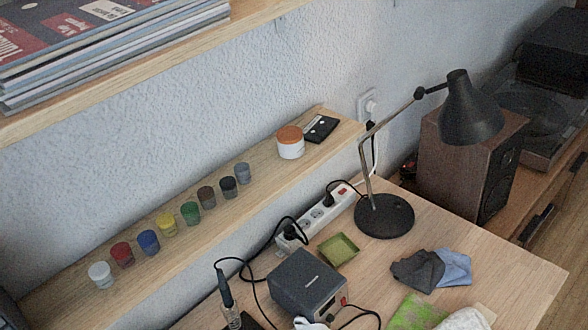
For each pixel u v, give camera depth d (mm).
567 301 1838
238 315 967
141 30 491
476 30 1651
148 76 505
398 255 1136
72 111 459
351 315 1020
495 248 1120
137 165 827
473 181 1217
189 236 830
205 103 883
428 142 1284
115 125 762
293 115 1091
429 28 1396
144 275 770
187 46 526
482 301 1011
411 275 1054
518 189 1460
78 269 796
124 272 779
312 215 1235
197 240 820
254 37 905
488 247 1125
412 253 1136
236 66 901
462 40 1599
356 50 1169
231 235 1105
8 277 732
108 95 480
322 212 1240
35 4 549
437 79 1580
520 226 1373
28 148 674
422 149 1318
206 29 549
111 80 476
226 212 869
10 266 727
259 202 880
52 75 445
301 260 1039
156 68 508
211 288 1132
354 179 1377
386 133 1468
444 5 1406
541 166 1478
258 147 1022
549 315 1800
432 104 1632
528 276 1047
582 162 1631
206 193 864
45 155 697
